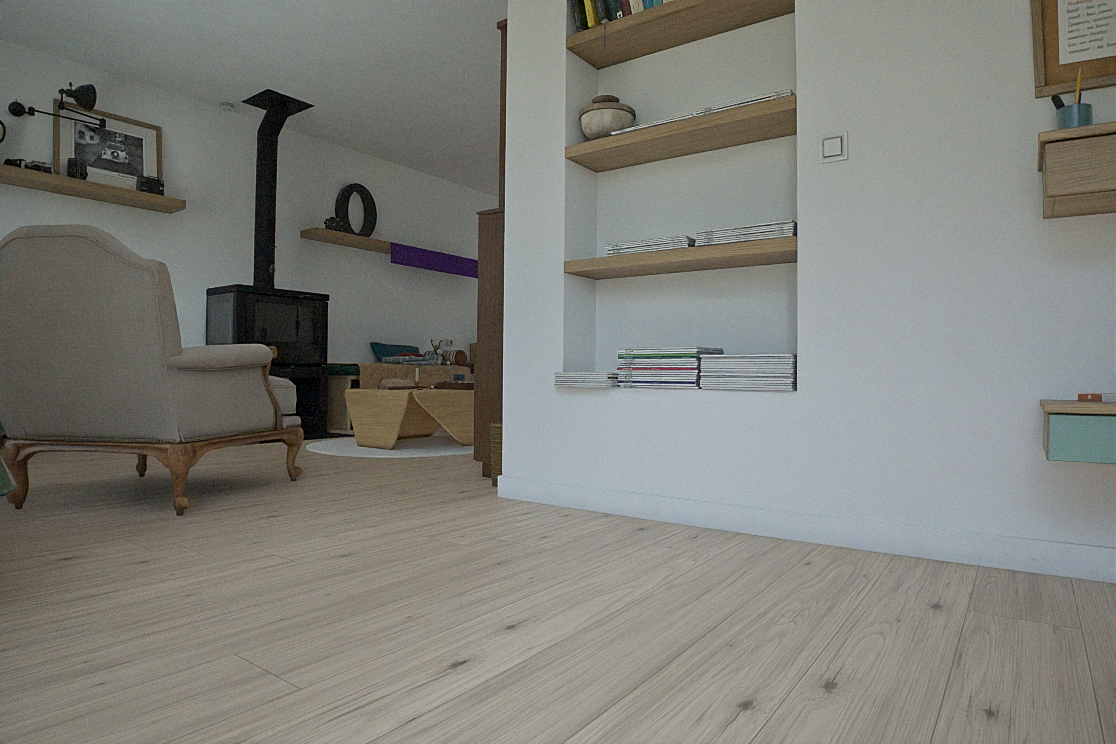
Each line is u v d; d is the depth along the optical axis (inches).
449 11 143.83
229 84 179.84
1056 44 58.91
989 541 62.04
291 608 50.28
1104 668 39.33
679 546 70.60
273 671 39.36
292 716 34.12
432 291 267.14
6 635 42.80
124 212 174.52
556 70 93.57
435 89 184.65
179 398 80.52
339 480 111.78
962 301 64.06
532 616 49.60
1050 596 53.19
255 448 156.82
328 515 84.00
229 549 66.72
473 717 34.55
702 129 80.92
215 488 101.80
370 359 242.39
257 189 193.94
